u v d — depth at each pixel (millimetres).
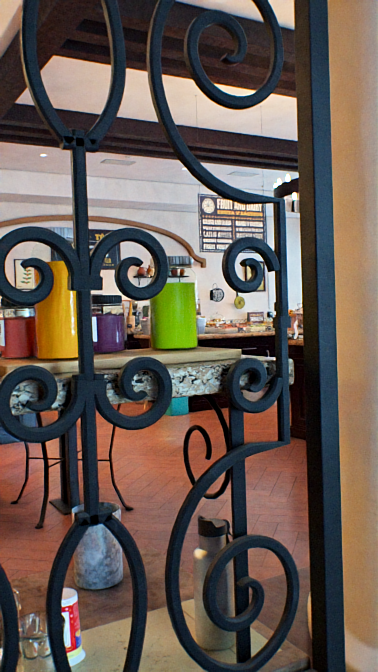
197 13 5830
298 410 5836
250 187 14499
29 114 8373
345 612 1251
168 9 882
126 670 864
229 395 948
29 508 3980
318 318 1007
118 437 6190
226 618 942
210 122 9420
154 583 1383
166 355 1001
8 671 781
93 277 828
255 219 8709
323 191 1009
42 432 799
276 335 991
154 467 4932
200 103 8547
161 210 14483
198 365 963
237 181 13778
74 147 817
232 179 13551
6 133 8816
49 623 808
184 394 940
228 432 1013
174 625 900
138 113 8883
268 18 970
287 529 3442
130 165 11913
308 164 1010
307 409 1039
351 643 1212
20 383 820
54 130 805
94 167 12026
